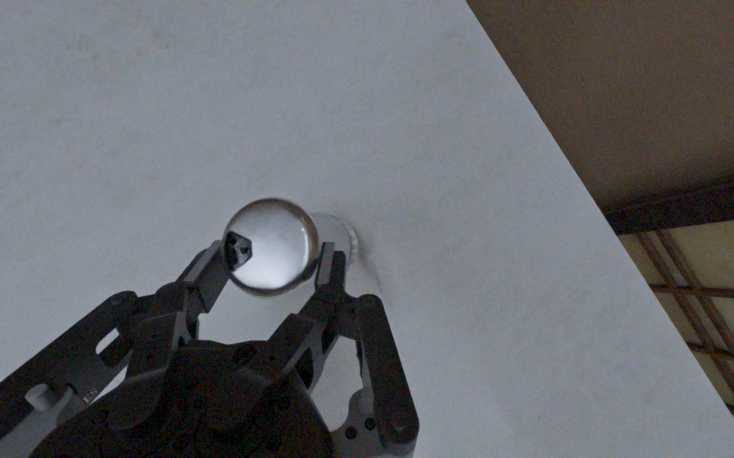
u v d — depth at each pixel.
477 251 0.323
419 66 0.359
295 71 0.356
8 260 0.315
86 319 0.117
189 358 0.105
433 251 0.323
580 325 0.312
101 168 0.333
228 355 0.107
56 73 0.351
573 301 0.316
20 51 0.355
